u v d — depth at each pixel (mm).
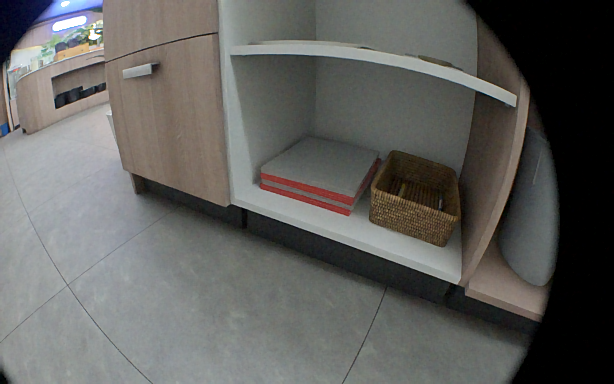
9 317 409
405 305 472
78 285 529
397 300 486
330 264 585
